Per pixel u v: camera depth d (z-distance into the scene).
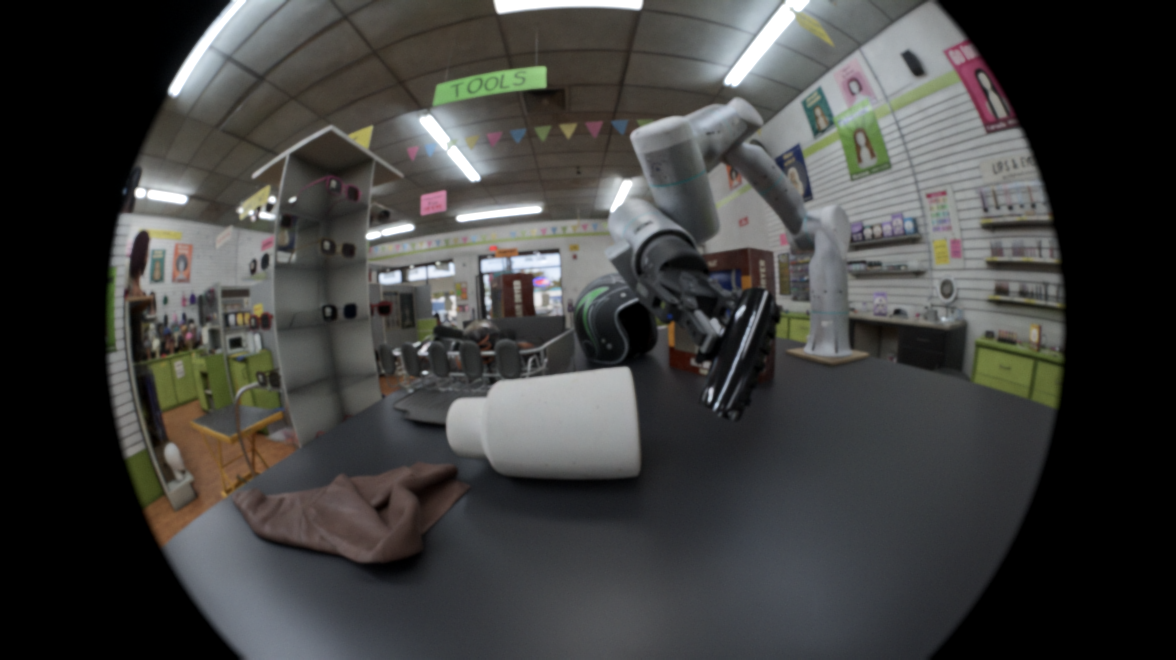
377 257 8.889
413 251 8.950
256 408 0.960
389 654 0.066
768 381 0.553
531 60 2.160
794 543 0.150
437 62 1.883
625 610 0.128
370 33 1.139
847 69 1.339
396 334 4.800
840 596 0.081
